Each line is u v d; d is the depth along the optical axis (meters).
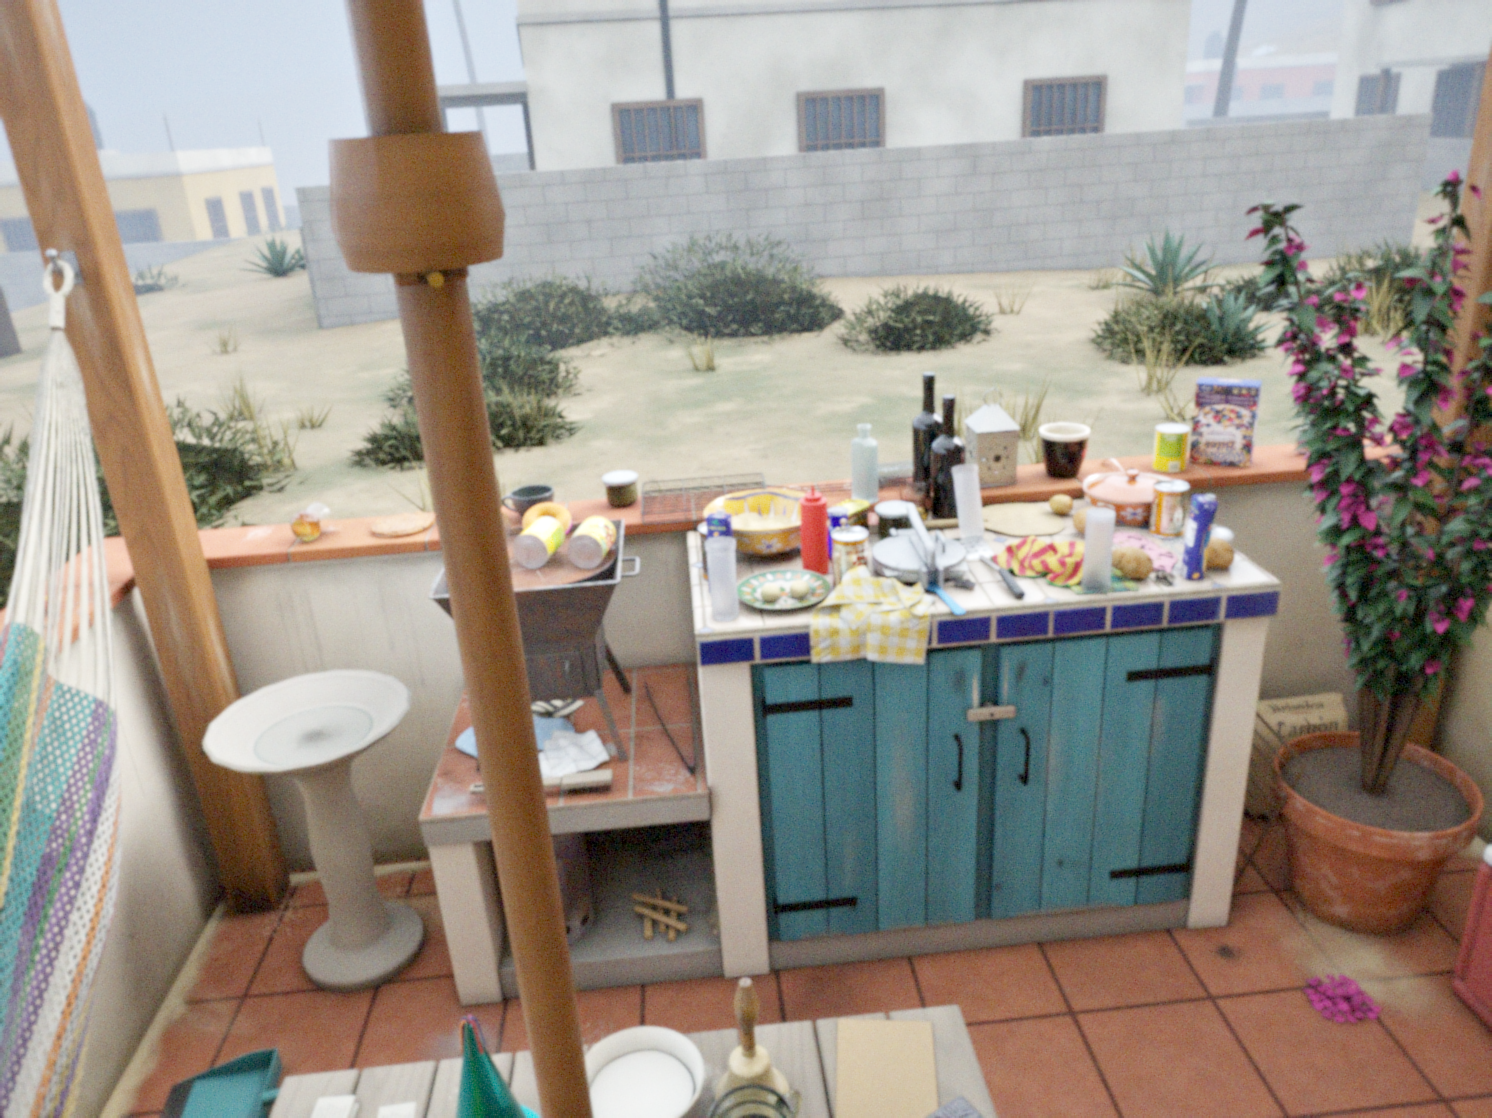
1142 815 2.282
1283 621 2.779
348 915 2.404
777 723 2.126
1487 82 2.254
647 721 2.420
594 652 2.217
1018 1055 2.128
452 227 0.506
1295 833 2.392
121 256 2.157
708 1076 1.226
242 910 2.646
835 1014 2.251
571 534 2.393
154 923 2.388
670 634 2.649
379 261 0.508
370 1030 2.282
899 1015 1.293
